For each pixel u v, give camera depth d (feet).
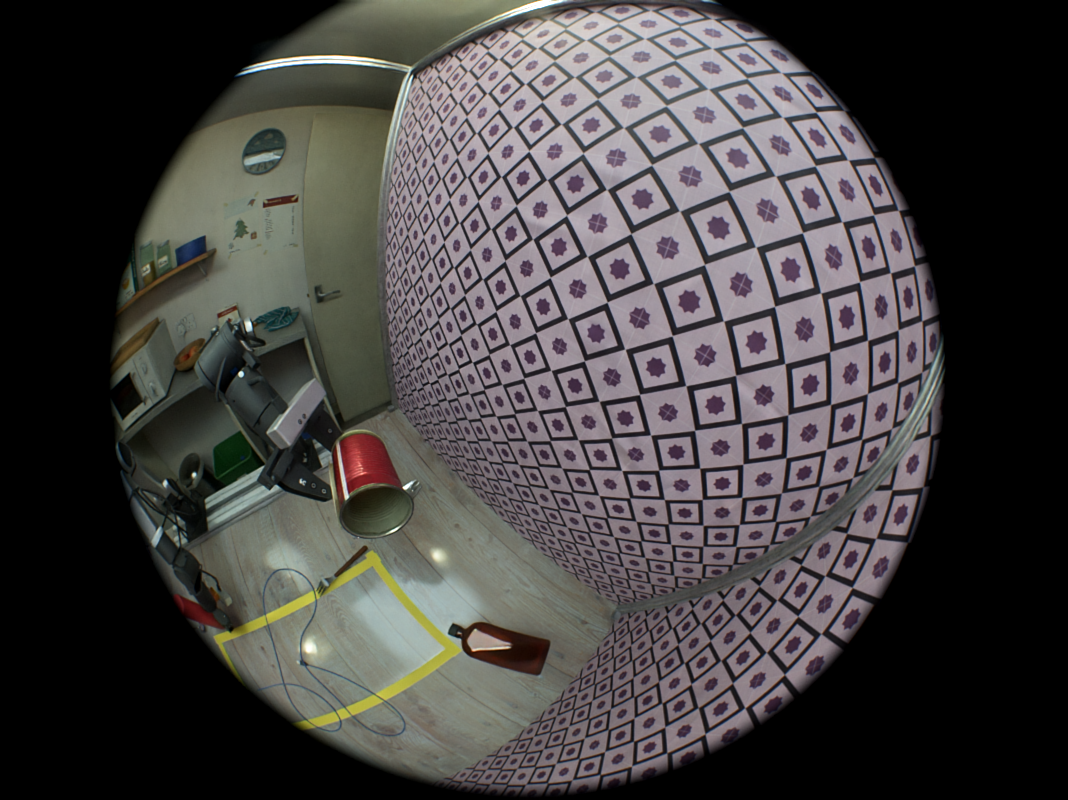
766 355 0.471
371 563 1.300
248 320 0.843
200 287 1.262
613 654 0.872
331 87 0.912
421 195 1.124
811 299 0.327
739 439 0.587
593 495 1.104
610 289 0.724
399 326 1.847
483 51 0.464
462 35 0.380
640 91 0.347
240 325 0.785
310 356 3.109
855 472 0.253
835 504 0.307
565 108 0.510
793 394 0.432
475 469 1.845
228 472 1.993
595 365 0.862
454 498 1.990
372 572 1.247
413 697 0.517
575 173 0.622
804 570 0.294
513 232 0.864
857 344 0.236
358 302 3.966
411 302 1.575
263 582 0.673
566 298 0.838
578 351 0.887
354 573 1.178
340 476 0.693
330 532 1.349
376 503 0.860
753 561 0.581
